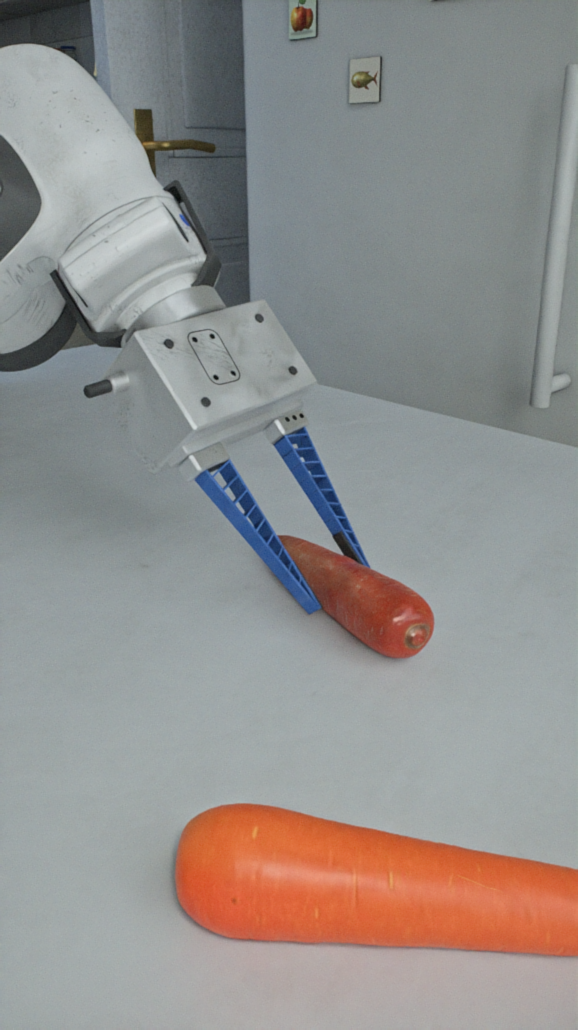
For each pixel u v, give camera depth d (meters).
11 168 0.477
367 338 1.169
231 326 0.506
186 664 0.462
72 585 0.548
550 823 0.351
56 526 0.635
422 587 0.543
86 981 0.286
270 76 1.163
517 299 0.986
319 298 1.213
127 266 0.448
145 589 0.542
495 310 1.012
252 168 1.237
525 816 0.355
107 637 0.489
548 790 0.370
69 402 0.952
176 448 0.473
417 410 0.914
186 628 0.498
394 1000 0.279
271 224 1.241
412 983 0.284
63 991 0.282
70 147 0.483
